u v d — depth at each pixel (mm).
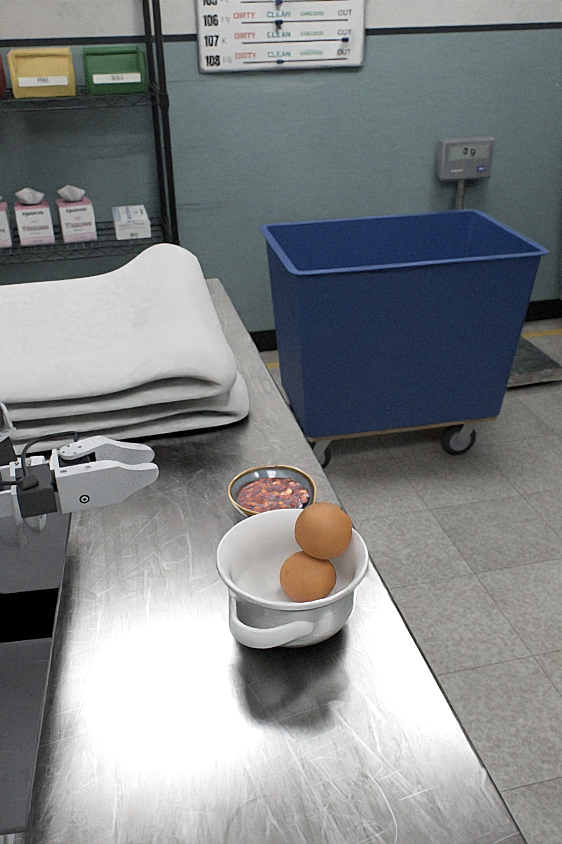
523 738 1642
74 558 801
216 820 547
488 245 2525
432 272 2169
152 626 714
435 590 2045
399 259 2633
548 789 1538
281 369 2658
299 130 2987
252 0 2724
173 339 997
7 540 636
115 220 2704
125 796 564
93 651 688
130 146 2872
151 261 1348
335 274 2113
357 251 2592
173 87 2811
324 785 569
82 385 954
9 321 1224
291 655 680
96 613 730
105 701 640
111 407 965
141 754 595
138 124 2843
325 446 2486
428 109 3065
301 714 625
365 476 2524
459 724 615
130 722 621
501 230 2437
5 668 611
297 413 2489
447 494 2428
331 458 2624
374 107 3012
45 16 2616
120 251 3047
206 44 2756
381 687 647
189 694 644
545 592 2032
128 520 856
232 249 3148
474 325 2293
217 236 3109
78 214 2682
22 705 579
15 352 1115
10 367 982
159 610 732
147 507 877
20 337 1166
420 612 1975
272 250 2405
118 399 971
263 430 1025
